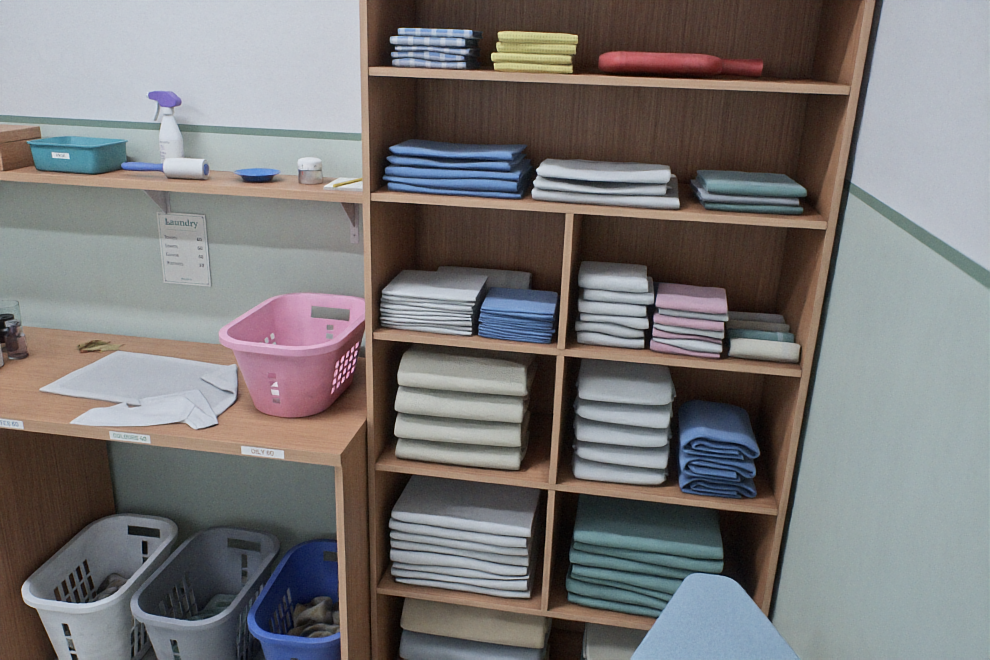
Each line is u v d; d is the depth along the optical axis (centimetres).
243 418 195.7
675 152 203.6
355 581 201.0
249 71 217.0
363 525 203.7
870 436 137.0
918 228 123.2
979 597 93.7
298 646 207.3
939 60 120.7
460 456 200.2
